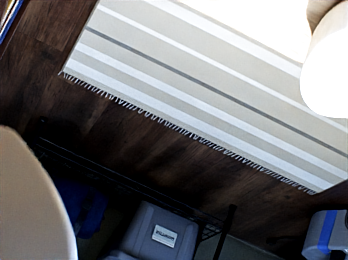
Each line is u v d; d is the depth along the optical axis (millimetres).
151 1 1792
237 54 1875
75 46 2118
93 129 2621
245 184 2603
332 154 2176
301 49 399
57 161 2989
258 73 1921
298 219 2729
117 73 2179
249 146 2314
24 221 162
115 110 2422
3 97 2641
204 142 2406
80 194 2698
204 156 2509
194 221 3103
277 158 2323
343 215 2438
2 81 2519
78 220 2681
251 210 2803
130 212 2846
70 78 2325
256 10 382
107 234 2969
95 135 2663
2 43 1631
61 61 2242
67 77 2325
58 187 2671
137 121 2441
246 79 1967
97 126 2586
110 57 2107
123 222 2872
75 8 1946
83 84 2332
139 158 2715
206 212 2984
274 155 2311
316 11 366
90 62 2173
